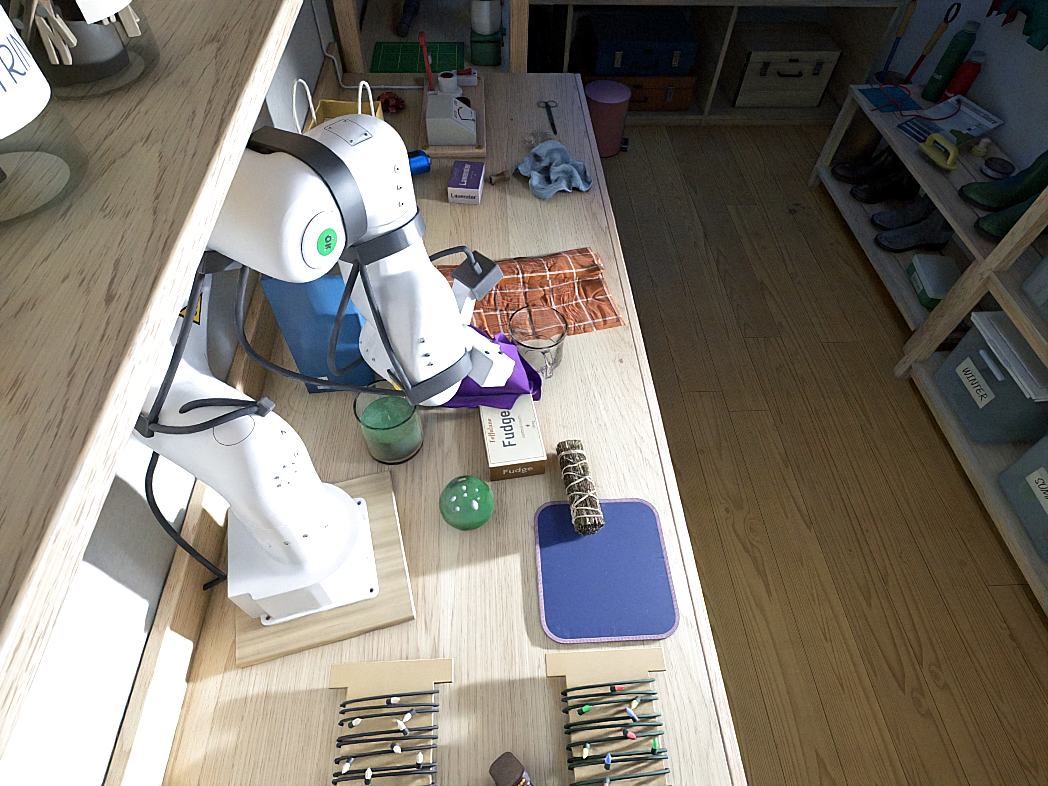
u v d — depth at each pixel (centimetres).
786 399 201.4
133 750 54.0
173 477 65.7
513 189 117.6
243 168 40.5
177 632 61.9
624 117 273.1
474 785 58.8
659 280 234.8
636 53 278.3
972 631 157.2
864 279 238.3
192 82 36.4
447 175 119.9
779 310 226.6
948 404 189.3
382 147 44.8
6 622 17.5
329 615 66.7
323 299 73.0
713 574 164.5
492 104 136.9
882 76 256.2
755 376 207.0
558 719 62.5
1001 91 216.3
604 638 67.1
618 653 64.8
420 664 63.6
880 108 230.1
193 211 29.2
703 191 270.9
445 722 62.0
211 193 31.0
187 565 64.3
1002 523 166.4
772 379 206.4
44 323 24.4
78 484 20.4
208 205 30.6
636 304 226.5
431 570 71.6
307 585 61.2
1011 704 146.9
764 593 161.7
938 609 160.4
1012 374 163.6
